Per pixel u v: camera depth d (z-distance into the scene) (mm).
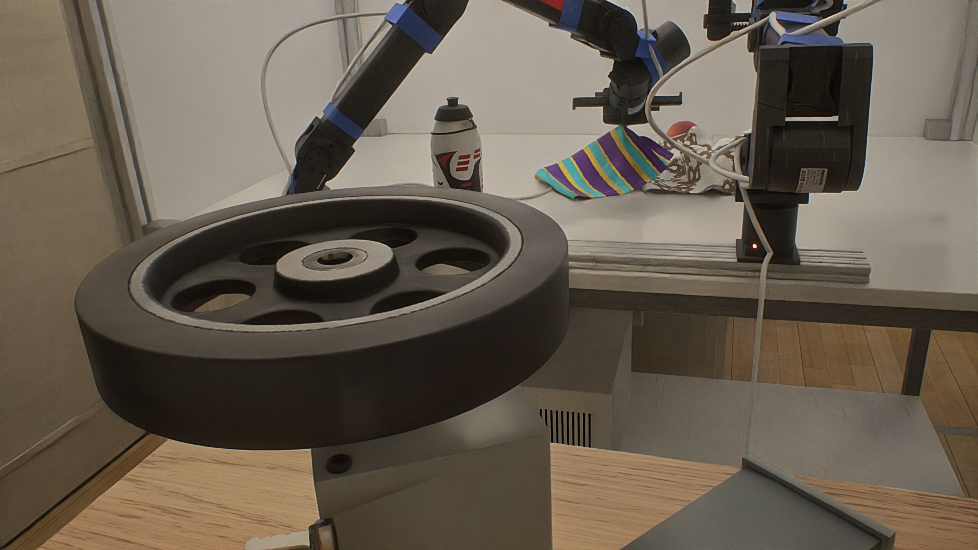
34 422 1767
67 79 1791
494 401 183
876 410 1653
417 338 129
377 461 163
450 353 133
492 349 139
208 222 196
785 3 846
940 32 1461
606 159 1312
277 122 1507
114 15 1082
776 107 620
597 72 1654
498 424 173
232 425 130
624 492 349
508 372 144
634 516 334
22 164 1688
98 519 350
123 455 2033
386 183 1398
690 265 924
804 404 1688
